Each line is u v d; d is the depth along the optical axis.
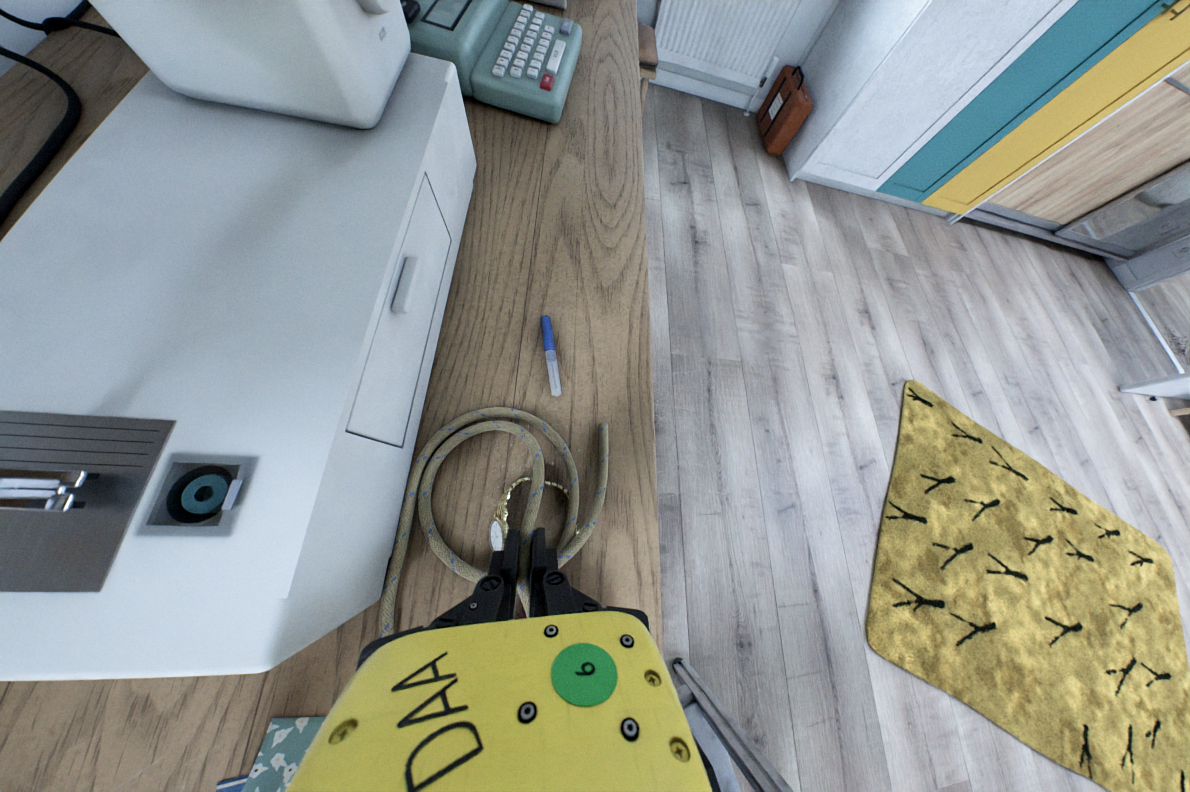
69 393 0.116
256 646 0.105
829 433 1.210
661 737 0.073
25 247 0.129
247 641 0.105
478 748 0.066
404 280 0.175
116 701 0.146
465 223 0.286
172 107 0.166
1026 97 1.316
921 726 0.918
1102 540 1.322
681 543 0.953
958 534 1.168
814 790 0.808
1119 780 0.976
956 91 1.307
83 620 0.097
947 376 1.471
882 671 0.950
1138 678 1.124
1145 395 1.820
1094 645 1.132
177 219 0.147
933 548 1.123
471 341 0.250
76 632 0.096
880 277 1.614
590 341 0.273
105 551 0.103
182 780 0.142
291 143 0.175
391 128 0.194
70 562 0.100
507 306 0.267
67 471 0.101
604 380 0.263
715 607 0.912
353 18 0.155
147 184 0.149
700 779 0.067
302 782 0.059
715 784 0.575
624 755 0.068
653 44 1.367
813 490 1.111
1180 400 1.900
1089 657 1.110
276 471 0.123
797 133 1.691
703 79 1.756
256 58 0.150
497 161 0.320
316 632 0.127
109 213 0.141
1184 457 1.700
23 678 0.090
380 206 0.174
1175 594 1.311
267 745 0.153
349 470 0.143
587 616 0.111
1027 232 2.010
